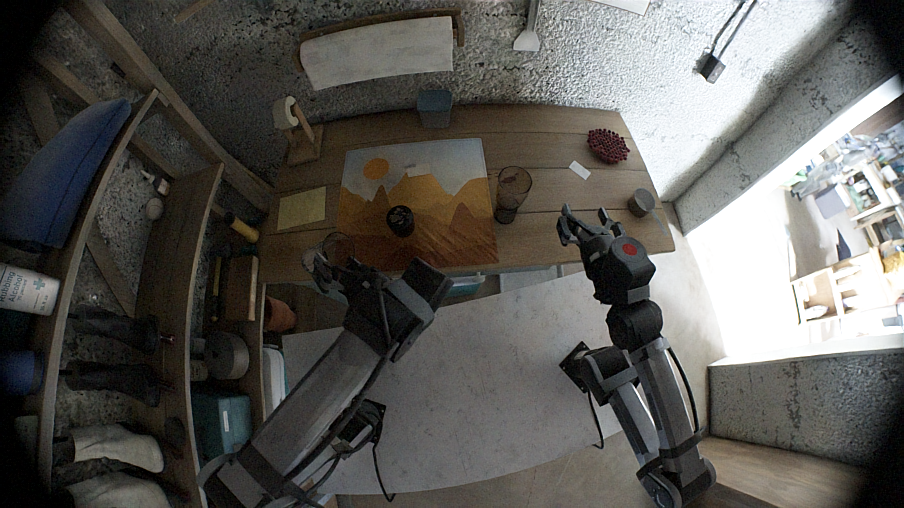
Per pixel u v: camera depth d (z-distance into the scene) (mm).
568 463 1118
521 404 552
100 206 377
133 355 438
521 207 751
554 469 1111
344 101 828
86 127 201
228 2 374
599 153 788
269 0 424
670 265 1487
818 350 484
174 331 479
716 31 461
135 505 192
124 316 403
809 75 390
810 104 429
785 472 377
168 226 591
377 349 256
